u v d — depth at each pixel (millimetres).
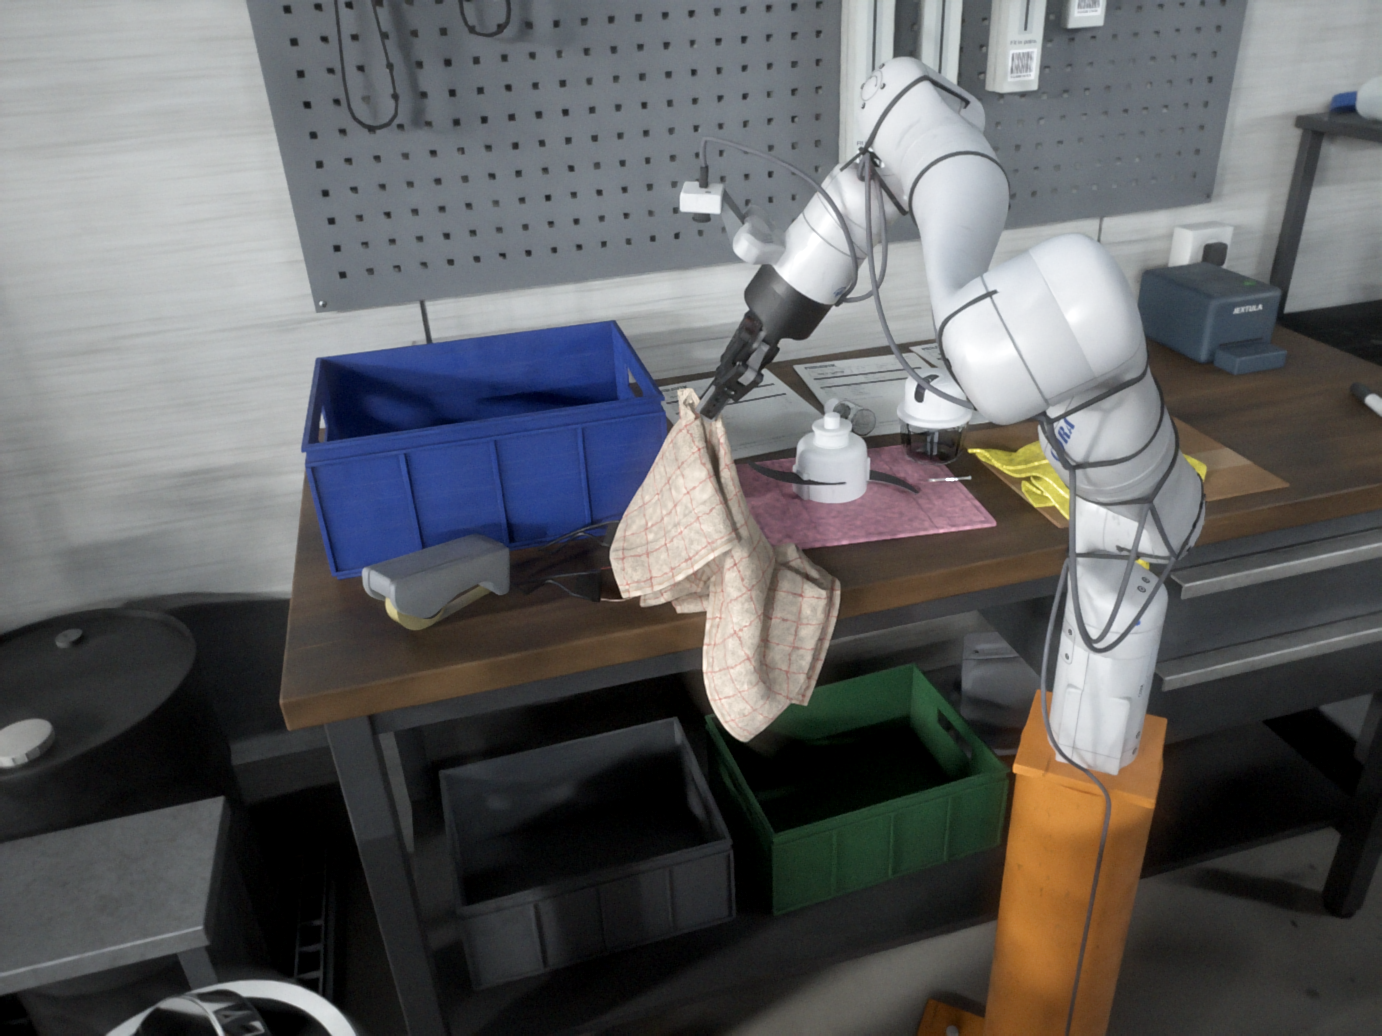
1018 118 1673
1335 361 1646
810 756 1905
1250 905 1843
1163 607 1014
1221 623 1398
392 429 1446
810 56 1543
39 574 1603
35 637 1561
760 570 1065
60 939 1130
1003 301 613
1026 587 1275
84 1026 1494
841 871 1628
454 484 1194
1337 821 1753
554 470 1217
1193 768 1863
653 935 1588
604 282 1634
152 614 1586
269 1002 1002
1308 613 1436
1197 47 1700
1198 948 1772
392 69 1423
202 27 1344
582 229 1568
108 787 1350
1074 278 596
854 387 1642
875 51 1508
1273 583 1390
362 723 1101
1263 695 1489
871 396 1607
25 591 1609
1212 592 1327
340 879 1920
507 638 1093
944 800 1632
